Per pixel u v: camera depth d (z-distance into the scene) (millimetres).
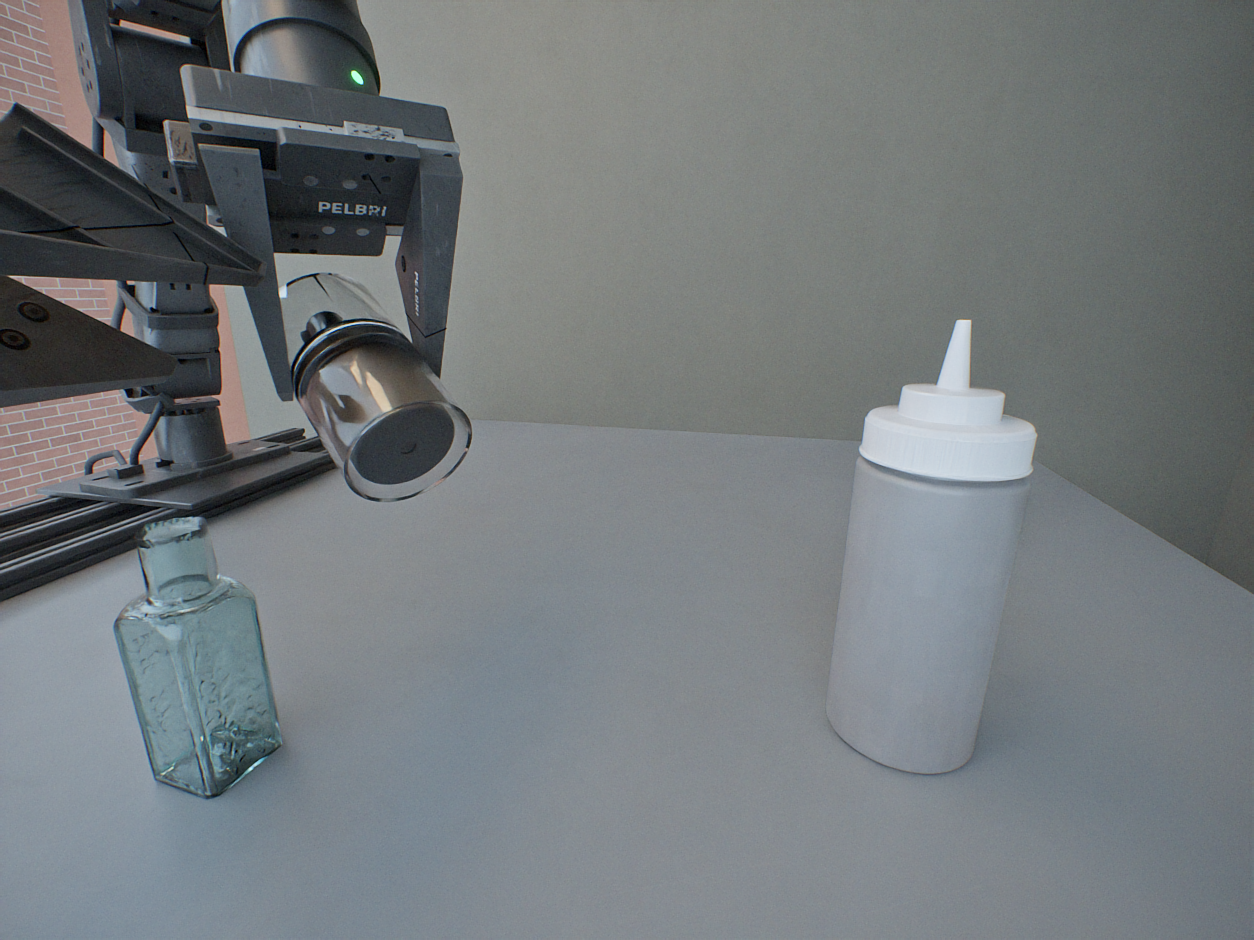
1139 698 333
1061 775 279
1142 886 227
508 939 206
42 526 510
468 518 591
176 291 542
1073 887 226
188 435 618
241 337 1268
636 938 207
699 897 221
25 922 211
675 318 1097
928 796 267
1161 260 939
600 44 993
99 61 412
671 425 1154
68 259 161
